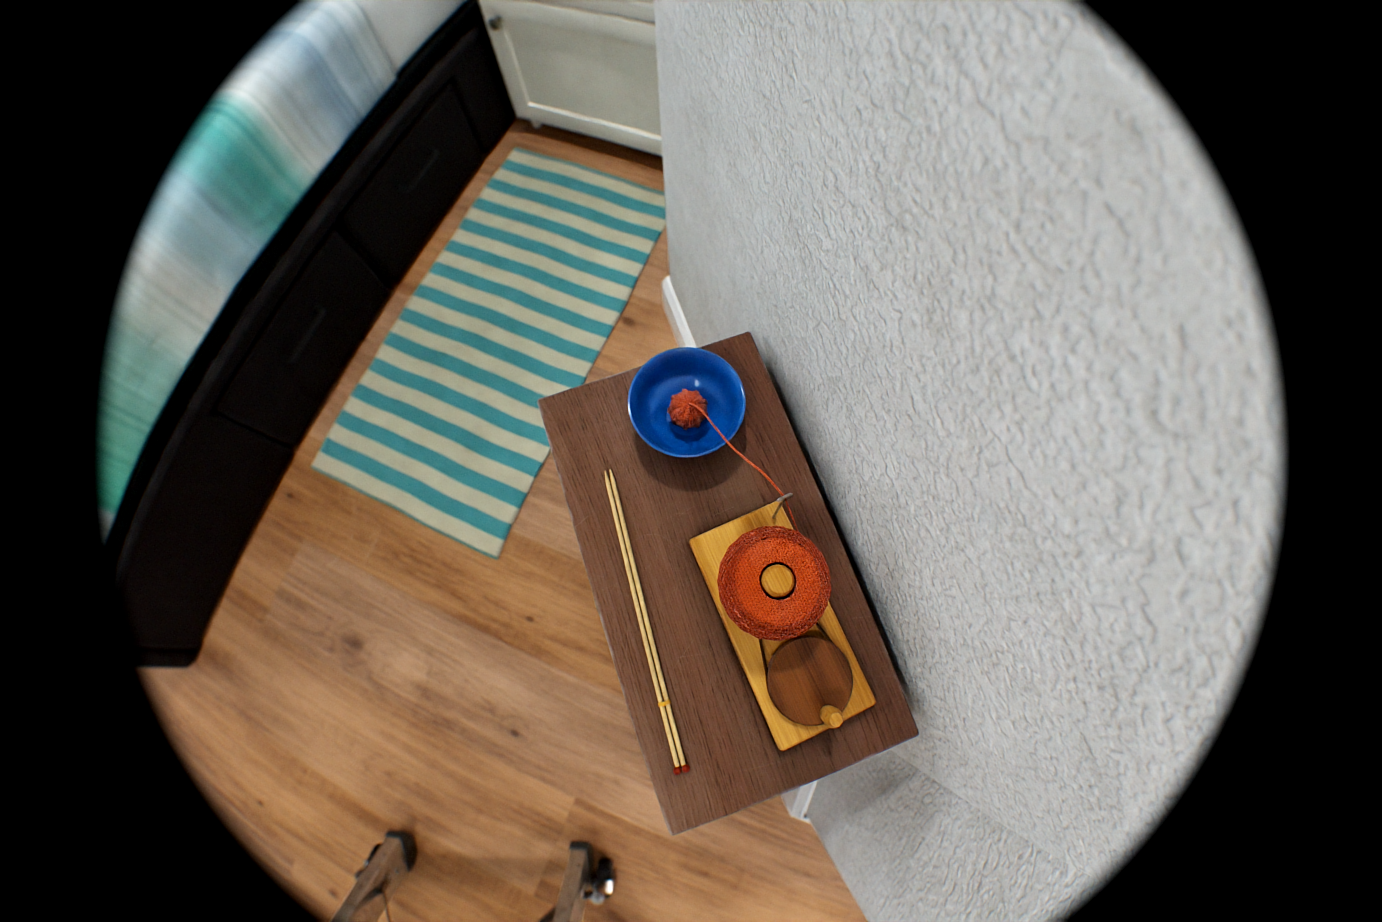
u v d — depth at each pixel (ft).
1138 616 0.737
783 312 1.866
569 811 3.370
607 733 3.522
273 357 3.518
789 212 1.532
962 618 1.313
